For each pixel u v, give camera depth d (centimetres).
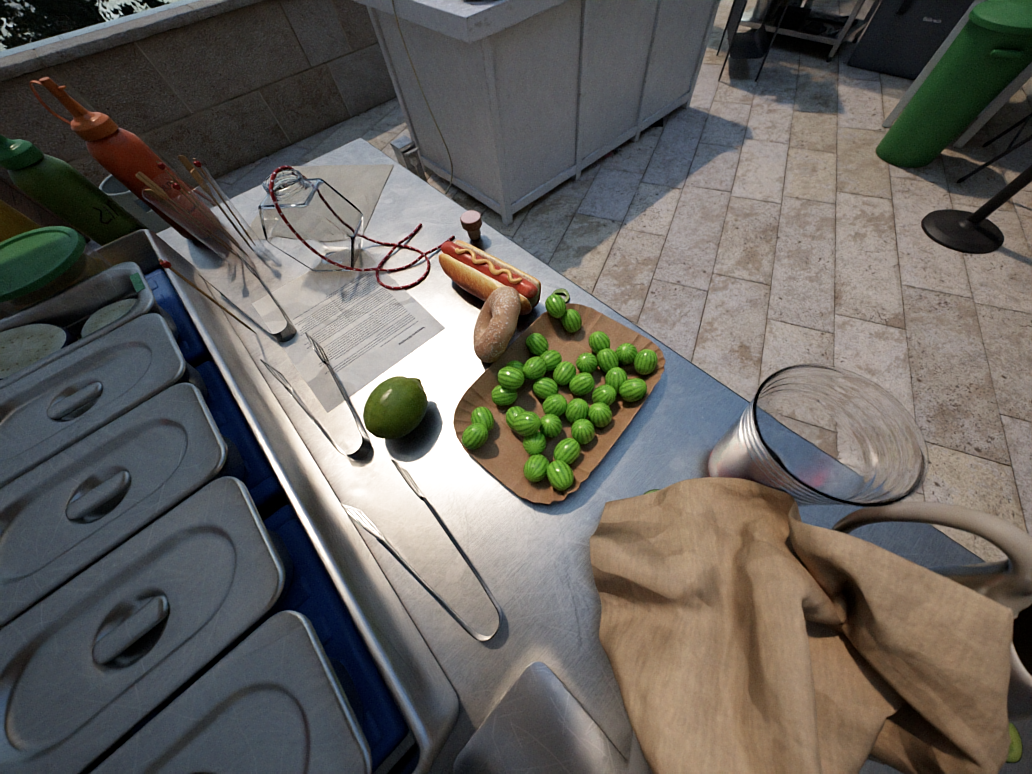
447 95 159.3
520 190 182.7
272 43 215.9
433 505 31.8
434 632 27.1
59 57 170.2
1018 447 115.5
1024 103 211.8
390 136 248.6
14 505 24.5
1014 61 148.7
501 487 32.2
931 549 27.5
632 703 18.8
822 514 29.2
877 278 154.4
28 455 26.2
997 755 14.0
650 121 219.9
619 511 28.6
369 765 16.6
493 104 141.1
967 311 142.7
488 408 36.1
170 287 45.0
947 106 166.4
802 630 16.5
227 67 209.5
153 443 26.7
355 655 24.3
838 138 208.4
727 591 20.9
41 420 28.5
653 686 18.6
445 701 22.9
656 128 228.6
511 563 29.0
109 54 180.2
